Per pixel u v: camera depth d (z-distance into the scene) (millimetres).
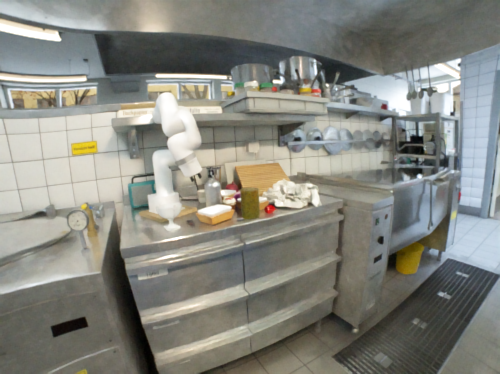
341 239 1219
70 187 1155
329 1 1627
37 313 462
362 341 1192
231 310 942
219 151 1580
